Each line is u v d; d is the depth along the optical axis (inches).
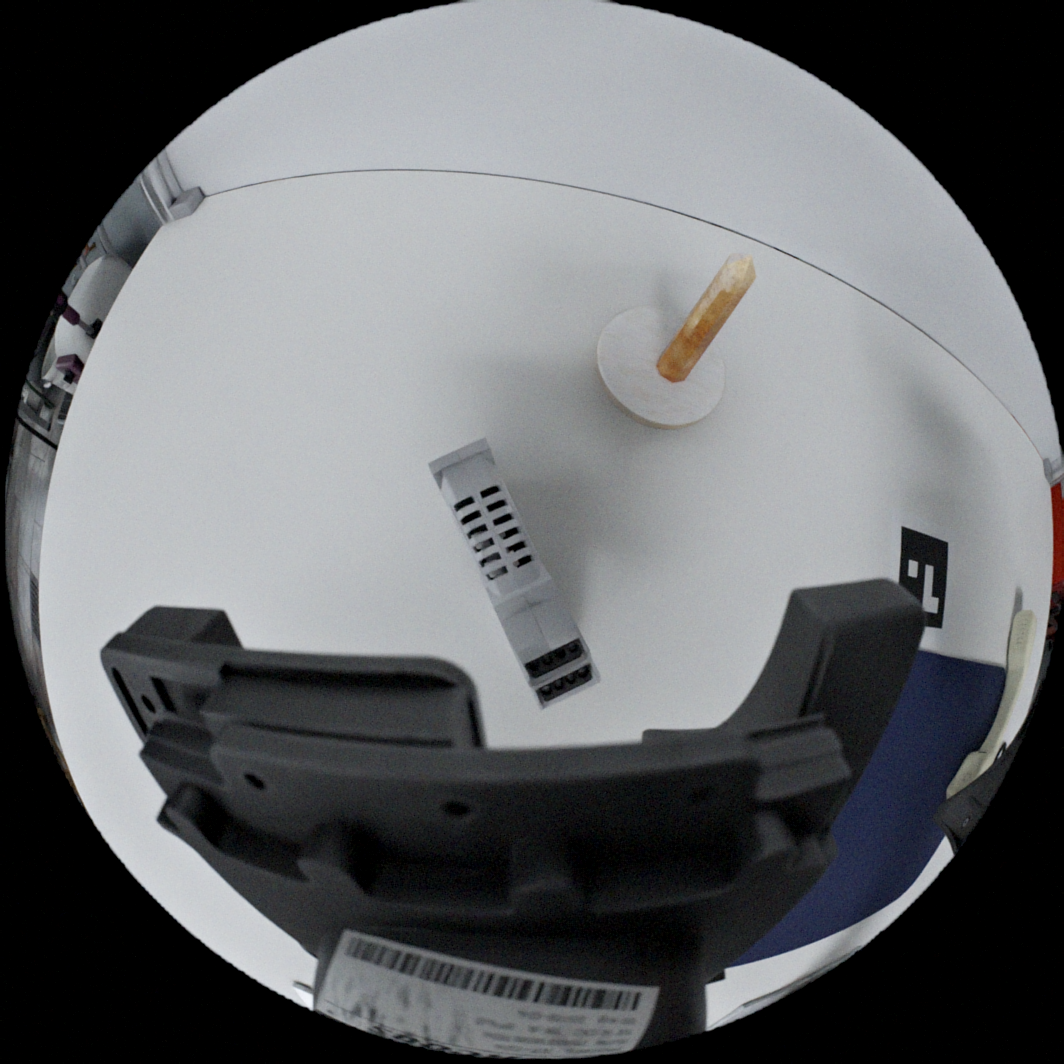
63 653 9.02
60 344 22.23
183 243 11.40
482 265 11.58
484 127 10.08
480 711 2.01
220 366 10.77
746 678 10.44
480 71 7.68
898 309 12.36
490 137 10.51
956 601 11.15
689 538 10.83
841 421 11.62
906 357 12.31
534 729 10.02
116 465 10.16
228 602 9.94
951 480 11.76
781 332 11.89
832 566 10.97
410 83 8.05
